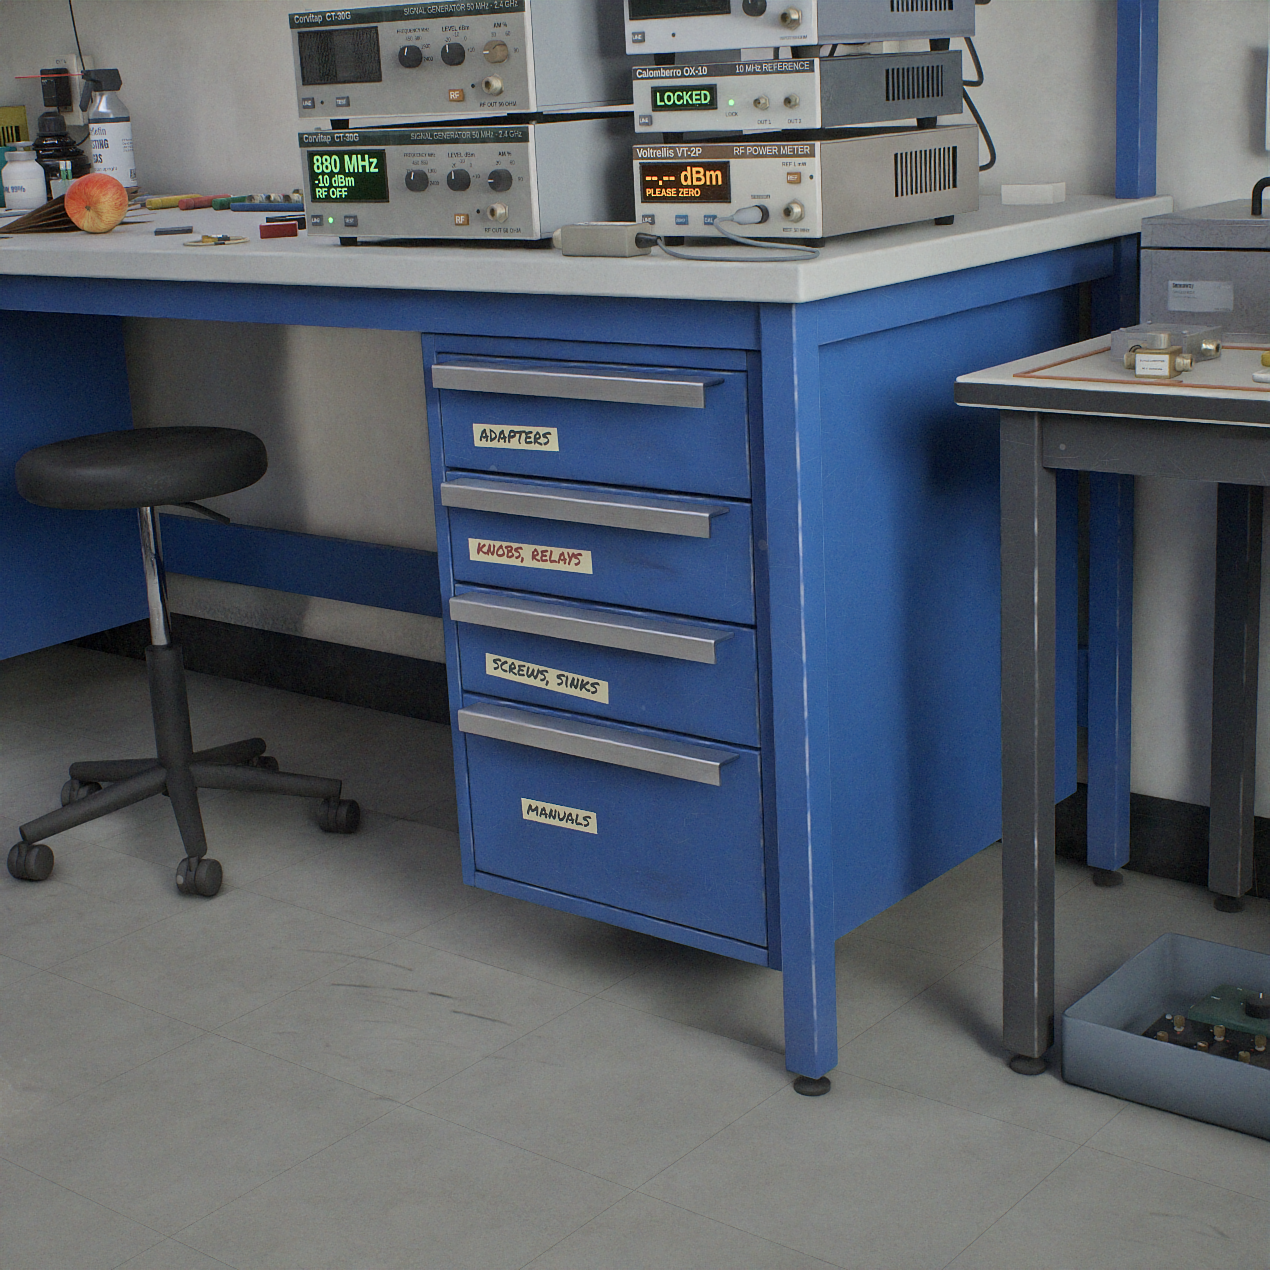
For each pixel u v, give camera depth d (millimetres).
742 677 2084
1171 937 2296
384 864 2823
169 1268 1888
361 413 3372
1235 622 2429
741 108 2003
